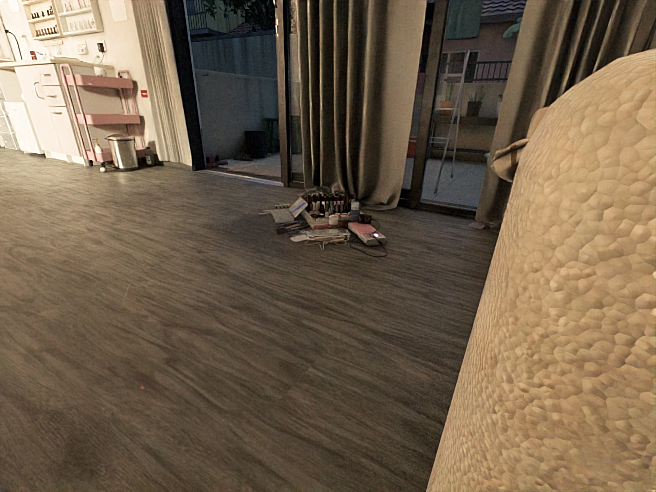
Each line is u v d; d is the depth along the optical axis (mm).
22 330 837
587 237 95
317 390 686
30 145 3281
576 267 99
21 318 883
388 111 1834
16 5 3400
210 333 847
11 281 1059
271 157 3733
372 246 1386
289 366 747
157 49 2489
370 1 1617
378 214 1837
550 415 117
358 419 625
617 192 88
